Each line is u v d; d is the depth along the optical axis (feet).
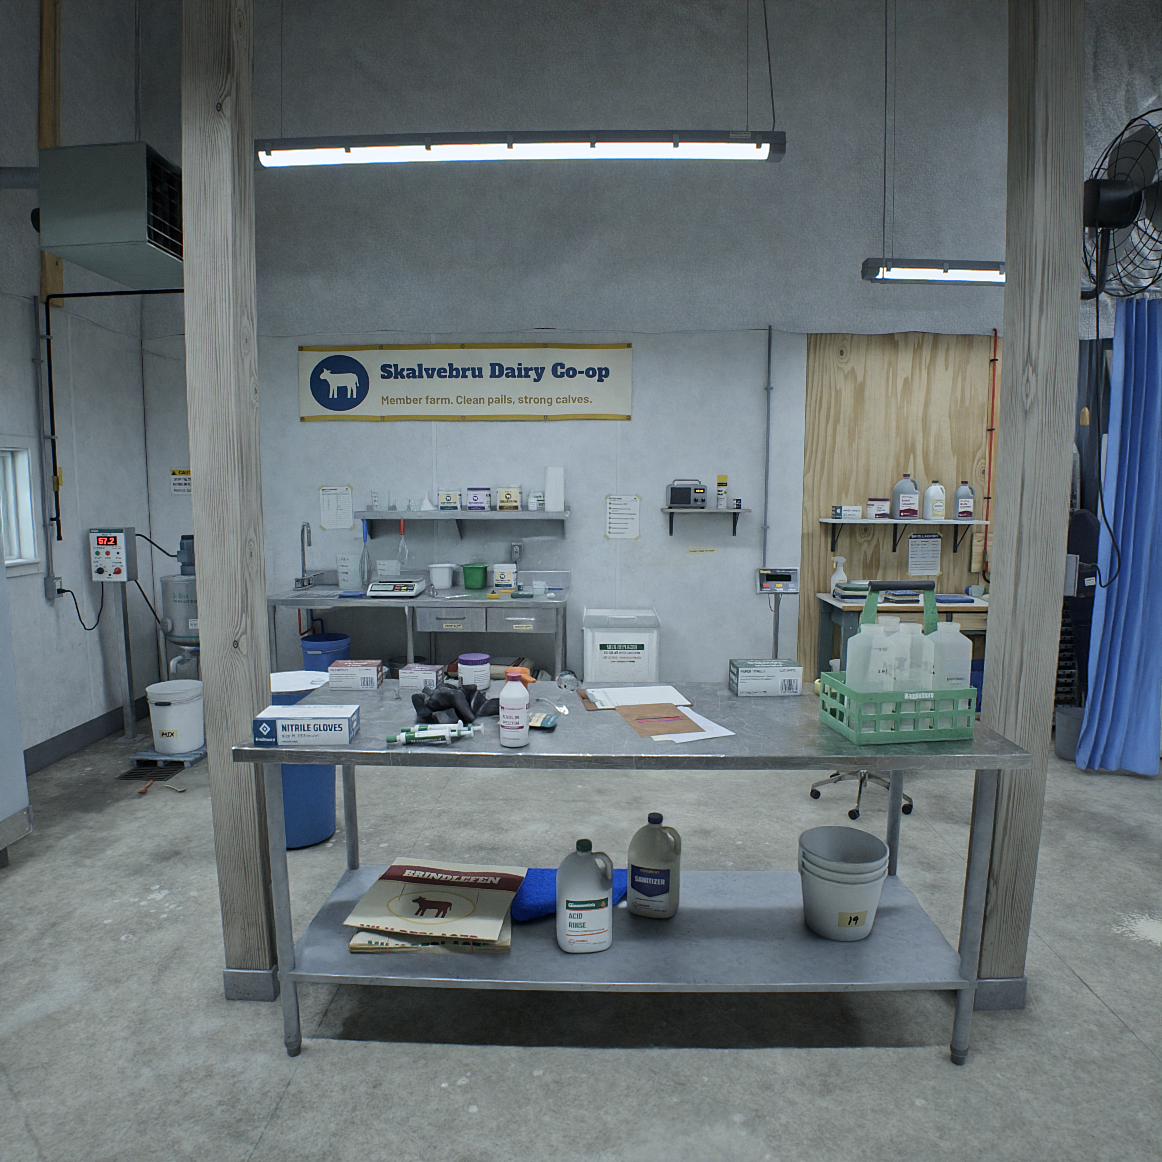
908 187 15.187
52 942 7.899
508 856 10.206
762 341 15.700
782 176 15.209
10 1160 5.110
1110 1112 5.629
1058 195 6.090
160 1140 5.411
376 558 16.427
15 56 11.709
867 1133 5.573
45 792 12.011
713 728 6.429
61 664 13.591
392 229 15.516
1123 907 8.659
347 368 15.899
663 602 16.401
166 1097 5.842
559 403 15.906
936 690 6.011
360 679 7.642
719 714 6.865
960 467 15.913
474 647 16.615
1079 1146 5.327
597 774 13.258
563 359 15.793
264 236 15.522
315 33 14.903
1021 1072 6.131
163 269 10.762
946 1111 5.754
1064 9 5.901
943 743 6.018
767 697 7.438
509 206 15.403
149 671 16.455
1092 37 14.669
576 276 15.436
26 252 12.321
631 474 16.090
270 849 6.145
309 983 7.411
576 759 5.811
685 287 15.425
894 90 14.905
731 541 16.212
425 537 16.349
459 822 11.266
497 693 7.571
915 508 15.421
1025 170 6.200
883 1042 6.578
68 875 9.368
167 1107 5.739
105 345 14.742
